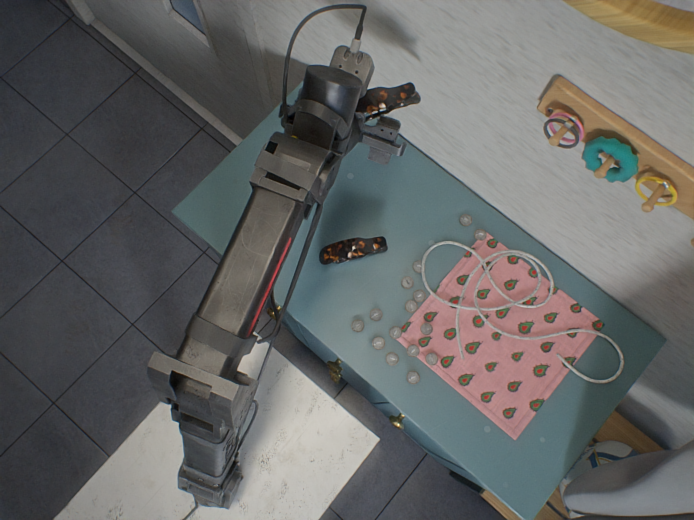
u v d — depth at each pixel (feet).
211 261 6.402
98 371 6.105
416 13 2.502
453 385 3.126
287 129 2.042
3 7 7.146
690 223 2.352
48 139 6.738
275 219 1.814
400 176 3.424
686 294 2.764
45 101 6.854
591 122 2.208
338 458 2.976
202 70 5.707
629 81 1.999
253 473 2.956
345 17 2.923
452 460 4.041
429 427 3.076
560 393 3.125
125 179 6.630
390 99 2.535
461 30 2.384
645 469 2.551
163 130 6.782
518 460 3.040
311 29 3.269
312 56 3.523
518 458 3.043
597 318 3.221
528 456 3.045
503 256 3.288
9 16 7.118
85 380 6.082
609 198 2.579
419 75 2.857
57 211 6.529
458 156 3.218
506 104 2.555
